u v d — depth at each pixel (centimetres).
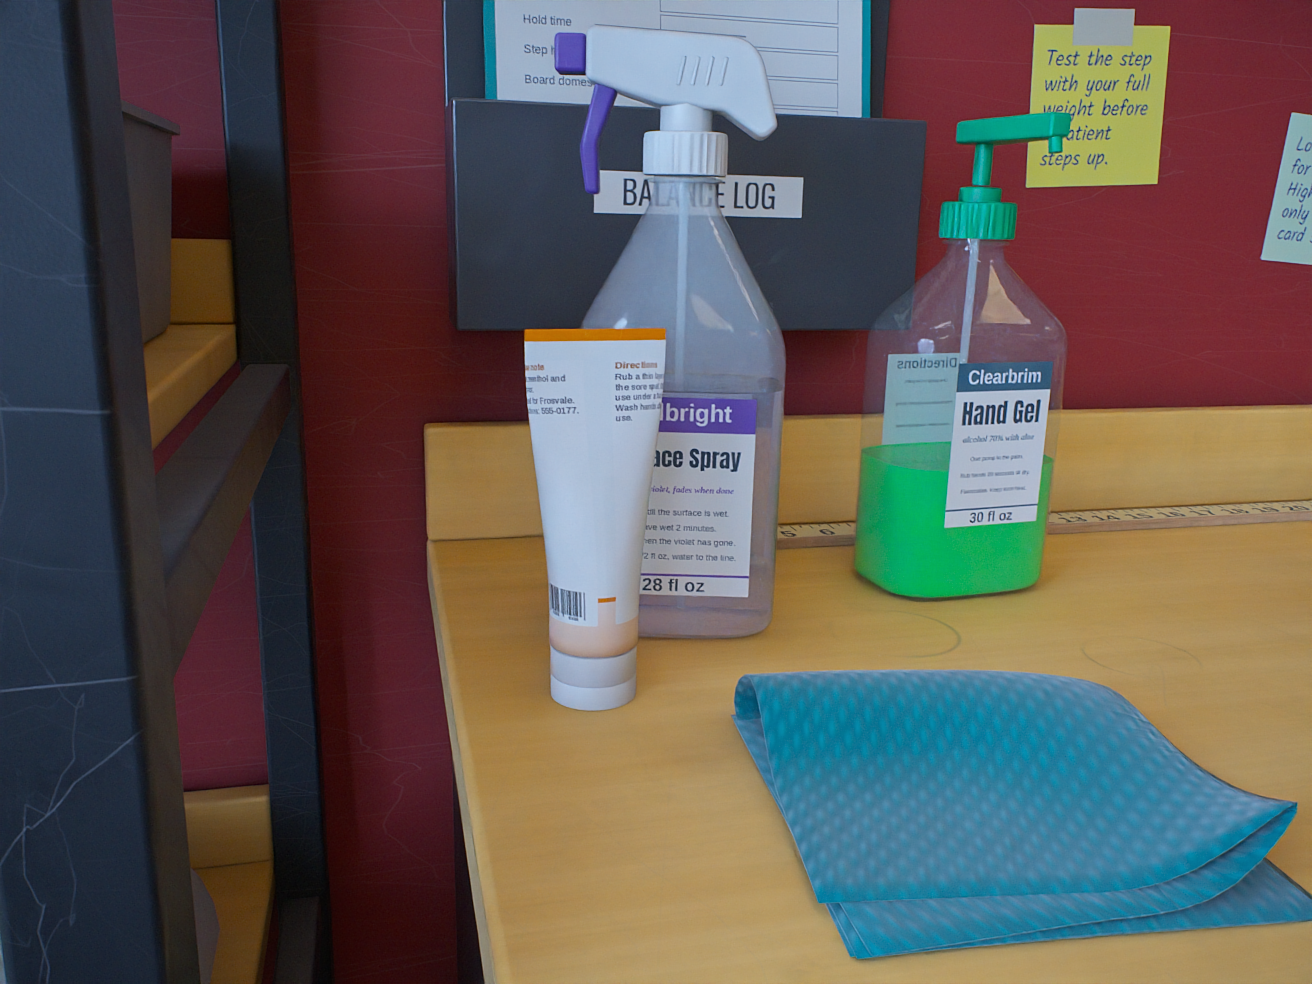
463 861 62.9
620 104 61.9
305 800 66.3
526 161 58.2
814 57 64.4
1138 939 30.5
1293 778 39.8
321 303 63.6
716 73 47.0
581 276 60.3
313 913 66.2
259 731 68.9
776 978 28.6
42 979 21.1
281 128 57.2
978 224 54.7
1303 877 33.7
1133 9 71.3
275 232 58.2
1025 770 37.4
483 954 32.4
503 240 58.9
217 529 32.4
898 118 69.3
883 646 51.3
